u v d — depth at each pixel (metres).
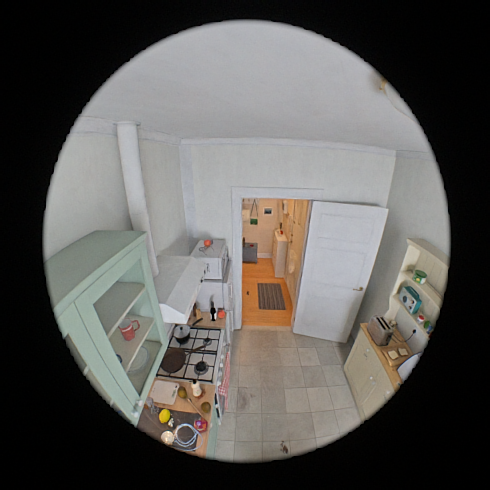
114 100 0.575
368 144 1.769
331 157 2.022
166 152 1.731
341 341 2.741
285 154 2.032
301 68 0.415
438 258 1.209
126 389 0.706
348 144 1.881
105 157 0.945
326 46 0.294
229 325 2.288
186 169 2.122
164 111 0.827
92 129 0.789
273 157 2.049
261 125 1.235
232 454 1.482
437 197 1.391
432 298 1.271
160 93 0.585
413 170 1.704
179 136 1.769
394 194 2.038
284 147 2.005
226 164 2.091
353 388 1.984
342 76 0.425
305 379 2.255
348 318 2.561
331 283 2.462
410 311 1.534
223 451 1.508
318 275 2.473
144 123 1.056
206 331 1.938
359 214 2.045
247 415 1.874
